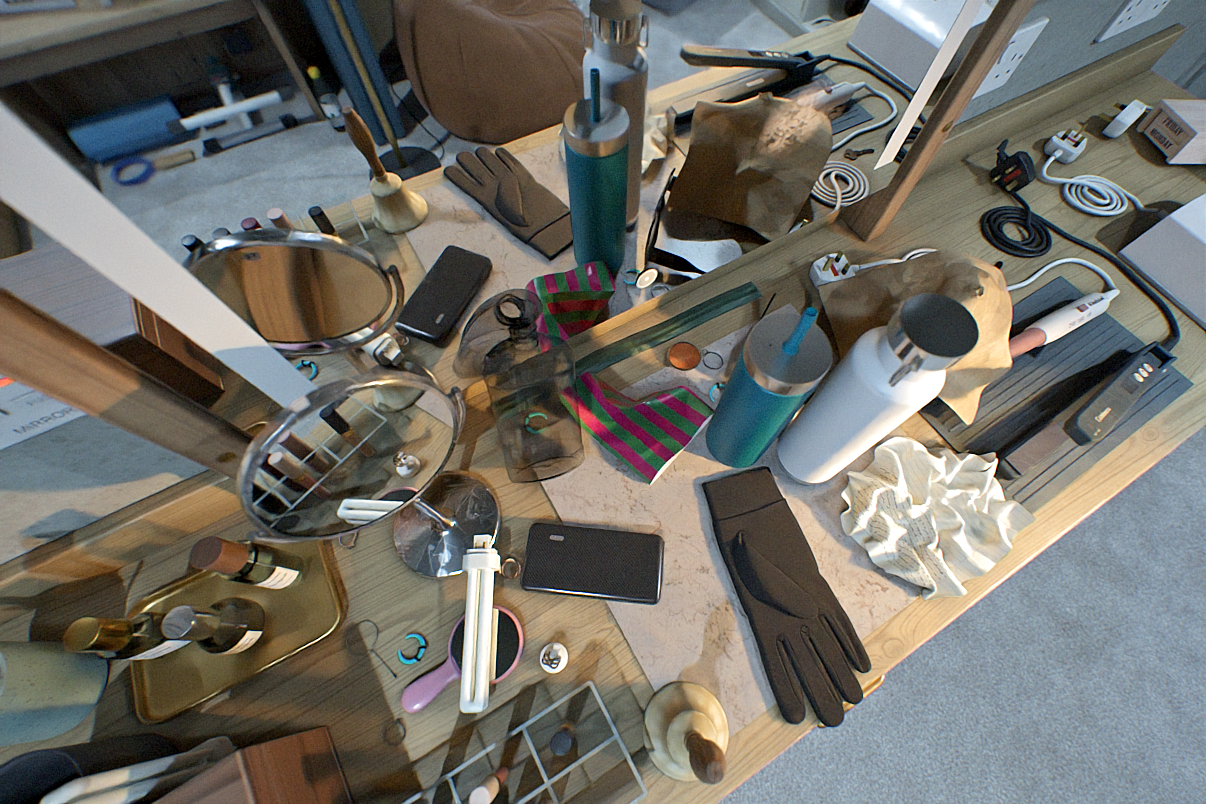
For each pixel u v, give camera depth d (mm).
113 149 225
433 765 472
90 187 231
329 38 234
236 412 387
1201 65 1152
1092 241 762
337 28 232
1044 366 665
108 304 276
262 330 340
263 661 502
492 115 304
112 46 200
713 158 438
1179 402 649
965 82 538
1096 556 1320
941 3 431
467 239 369
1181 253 694
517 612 529
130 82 211
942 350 349
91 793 350
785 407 448
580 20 286
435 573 534
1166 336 692
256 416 401
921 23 438
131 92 213
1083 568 1307
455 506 556
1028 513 566
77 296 265
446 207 338
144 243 261
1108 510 1373
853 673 505
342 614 517
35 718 436
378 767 471
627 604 533
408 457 396
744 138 438
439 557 537
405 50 253
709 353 660
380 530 562
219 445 391
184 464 496
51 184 224
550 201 381
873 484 566
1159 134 837
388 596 533
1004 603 1267
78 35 193
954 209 784
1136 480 1410
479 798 385
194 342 321
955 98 554
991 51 513
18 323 252
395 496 414
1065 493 595
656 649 516
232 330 328
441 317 420
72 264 252
